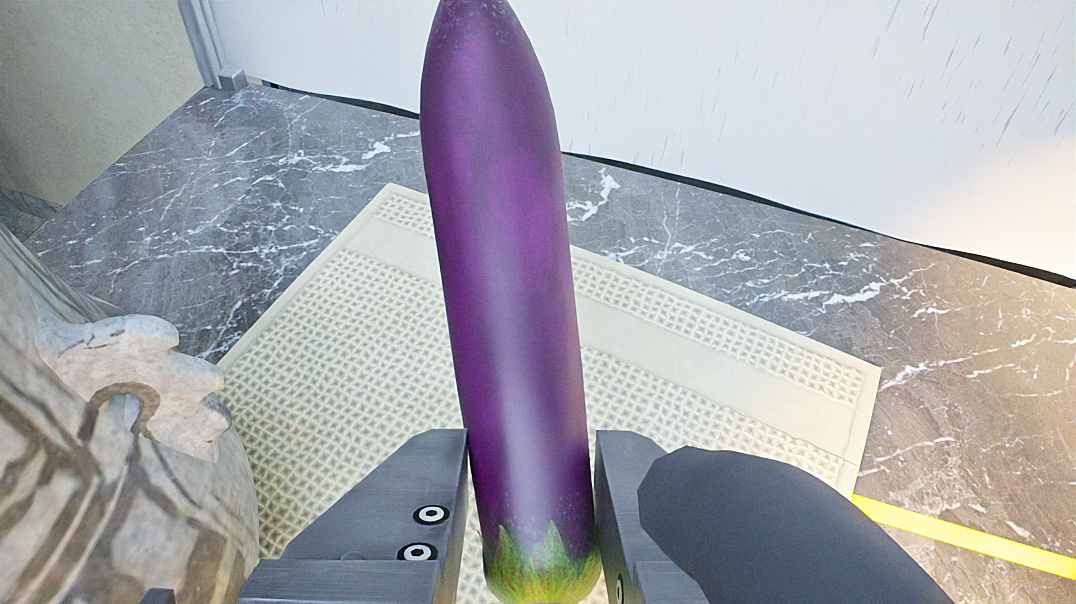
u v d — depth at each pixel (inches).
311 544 5.67
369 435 16.25
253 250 20.21
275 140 23.68
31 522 7.43
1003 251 20.77
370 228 20.78
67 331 8.26
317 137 23.83
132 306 18.69
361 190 22.06
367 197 21.85
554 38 20.69
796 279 20.10
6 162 66.12
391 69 23.95
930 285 20.13
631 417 16.79
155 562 8.92
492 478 7.40
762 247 20.92
